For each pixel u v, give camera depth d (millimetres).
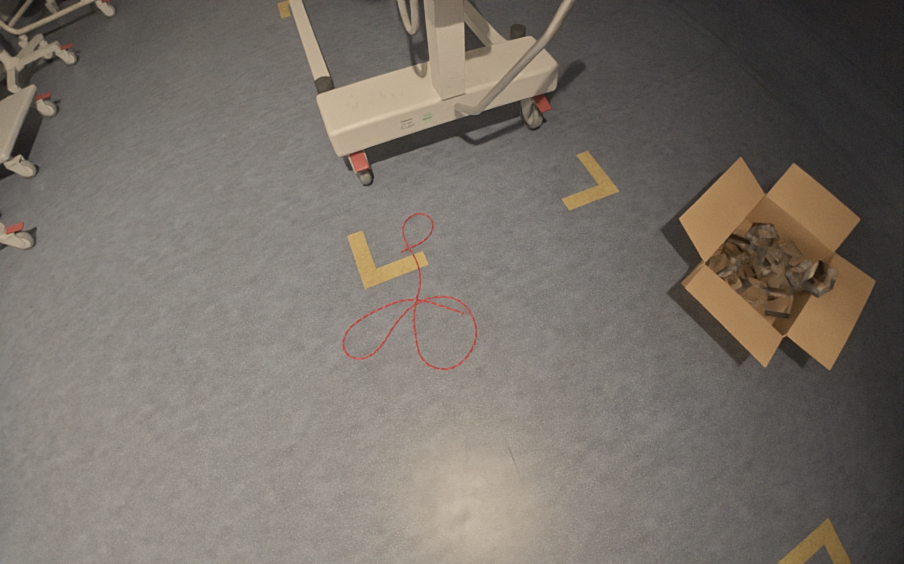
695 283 722
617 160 1033
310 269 892
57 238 957
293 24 1402
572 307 838
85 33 1560
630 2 1445
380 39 1323
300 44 1330
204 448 707
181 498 661
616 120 1107
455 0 654
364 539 638
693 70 1231
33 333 818
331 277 882
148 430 720
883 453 653
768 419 711
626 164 1026
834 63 1306
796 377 748
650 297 845
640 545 622
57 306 854
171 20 1507
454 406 747
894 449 653
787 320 738
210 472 686
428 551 629
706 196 792
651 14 1403
